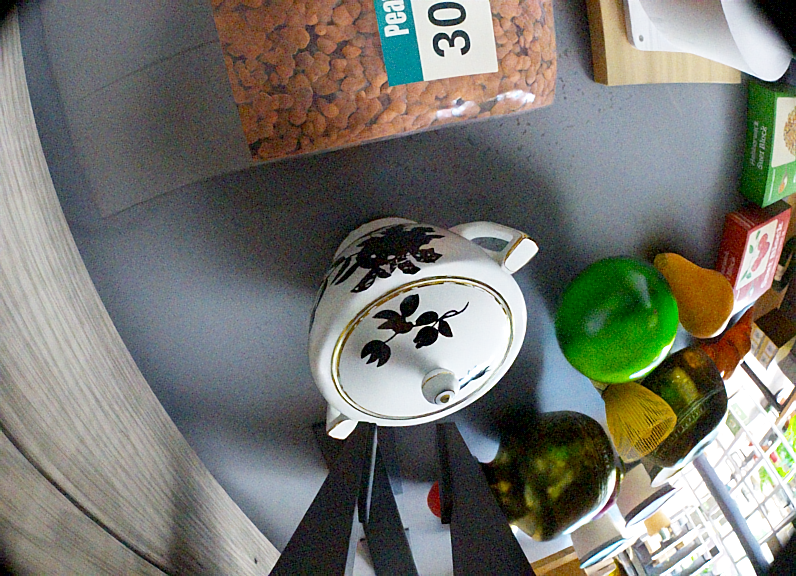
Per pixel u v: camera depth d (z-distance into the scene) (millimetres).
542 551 784
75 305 176
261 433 328
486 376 218
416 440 380
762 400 3814
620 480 486
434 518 499
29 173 140
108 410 186
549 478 303
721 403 307
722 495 2491
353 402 207
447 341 188
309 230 241
